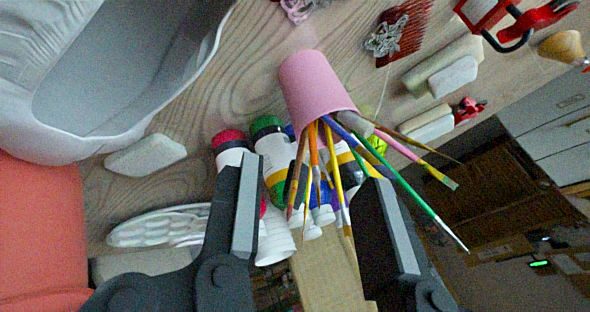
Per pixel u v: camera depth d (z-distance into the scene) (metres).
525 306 4.870
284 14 0.324
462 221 3.428
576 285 4.592
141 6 0.273
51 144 0.288
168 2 0.277
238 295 0.071
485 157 3.506
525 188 3.256
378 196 0.107
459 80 0.467
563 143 1.625
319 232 0.503
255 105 0.434
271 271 6.373
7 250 0.311
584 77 1.623
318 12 0.335
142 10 0.276
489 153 3.483
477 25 0.376
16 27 0.215
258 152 0.447
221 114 0.427
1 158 0.348
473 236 3.508
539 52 0.537
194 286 0.071
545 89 1.690
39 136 0.278
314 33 0.358
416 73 0.471
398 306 0.090
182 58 0.298
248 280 0.074
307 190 0.375
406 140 0.306
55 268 0.328
